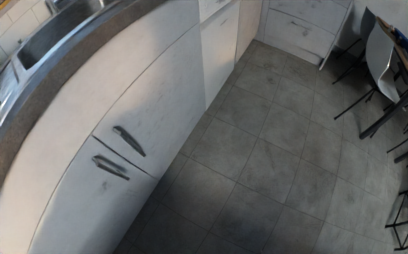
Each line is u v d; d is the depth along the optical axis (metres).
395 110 0.580
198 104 0.873
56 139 0.250
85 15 0.486
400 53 0.475
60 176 0.281
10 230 0.143
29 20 0.347
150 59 0.412
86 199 0.382
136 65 0.377
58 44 0.214
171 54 0.481
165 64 0.479
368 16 0.693
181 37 0.482
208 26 0.604
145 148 0.585
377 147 0.914
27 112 0.163
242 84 1.299
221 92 1.273
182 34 0.478
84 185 0.362
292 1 0.986
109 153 0.418
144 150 0.584
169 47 0.457
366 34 0.793
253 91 1.259
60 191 0.288
